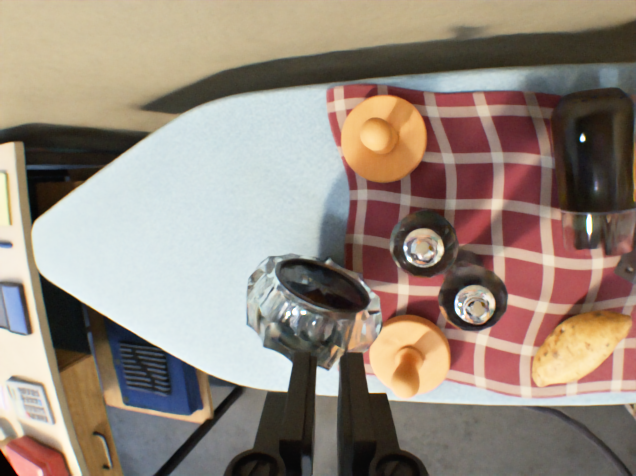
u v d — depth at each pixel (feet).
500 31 1.264
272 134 1.373
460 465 4.448
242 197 1.429
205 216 1.472
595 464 4.101
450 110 1.233
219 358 1.545
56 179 4.135
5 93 1.461
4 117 1.910
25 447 2.282
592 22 1.156
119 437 5.593
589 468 4.122
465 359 1.325
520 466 4.294
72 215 1.620
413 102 1.256
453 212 1.276
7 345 2.331
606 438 4.039
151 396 4.125
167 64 1.421
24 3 0.758
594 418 4.043
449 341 1.326
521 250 1.246
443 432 4.436
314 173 1.360
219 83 1.781
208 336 1.541
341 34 1.254
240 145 1.404
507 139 1.211
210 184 1.450
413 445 4.537
